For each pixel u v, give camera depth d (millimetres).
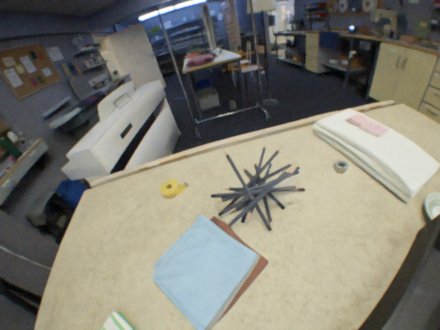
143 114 1421
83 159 877
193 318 203
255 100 2680
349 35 1882
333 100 2247
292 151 427
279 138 477
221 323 200
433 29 1088
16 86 1159
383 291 174
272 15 5449
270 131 534
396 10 1406
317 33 2488
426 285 148
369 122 373
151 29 5319
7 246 620
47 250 873
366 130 354
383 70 1626
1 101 1003
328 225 271
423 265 136
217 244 278
